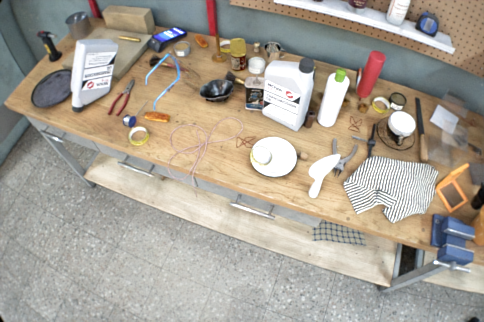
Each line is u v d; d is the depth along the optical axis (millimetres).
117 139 945
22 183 1795
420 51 936
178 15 1217
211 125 974
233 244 1618
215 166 893
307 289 1489
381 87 1077
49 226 1644
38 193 1759
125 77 1100
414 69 1029
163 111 1007
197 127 970
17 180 1807
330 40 1074
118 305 1427
